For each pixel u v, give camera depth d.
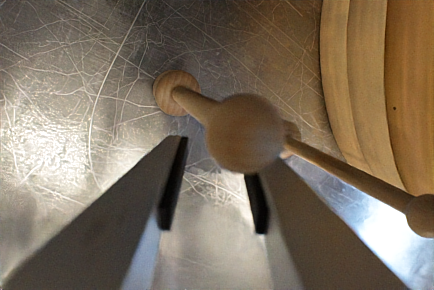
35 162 0.127
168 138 0.068
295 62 0.152
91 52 0.121
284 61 0.150
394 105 0.113
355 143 0.155
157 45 0.129
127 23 0.122
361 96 0.132
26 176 0.127
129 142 0.139
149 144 0.142
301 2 0.143
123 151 0.139
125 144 0.138
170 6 0.125
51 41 0.114
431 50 0.088
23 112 0.119
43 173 0.130
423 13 0.088
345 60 0.135
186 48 0.133
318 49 0.154
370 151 0.147
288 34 0.146
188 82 0.113
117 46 0.124
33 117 0.121
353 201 0.200
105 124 0.132
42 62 0.115
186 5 0.127
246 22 0.138
